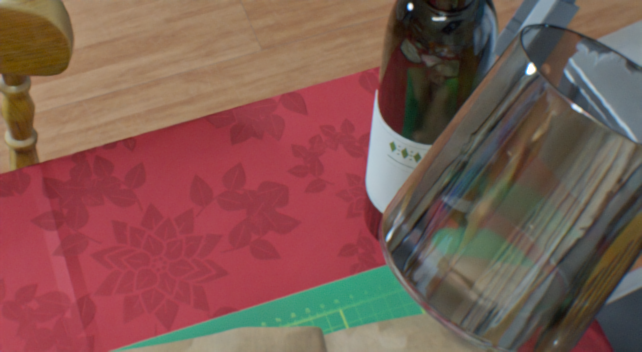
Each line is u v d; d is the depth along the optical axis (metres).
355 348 0.737
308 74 1.793
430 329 0.734
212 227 0.808
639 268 1.442
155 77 1.798
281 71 1.798
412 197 0.439
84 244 0.804
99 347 0.760
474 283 0.415
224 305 0.775
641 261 1.597
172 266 0.792
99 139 1.737
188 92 1.780
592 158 0.388
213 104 1.766
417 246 0.429
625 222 0.398
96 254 0.799
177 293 0.781
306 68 1.799
